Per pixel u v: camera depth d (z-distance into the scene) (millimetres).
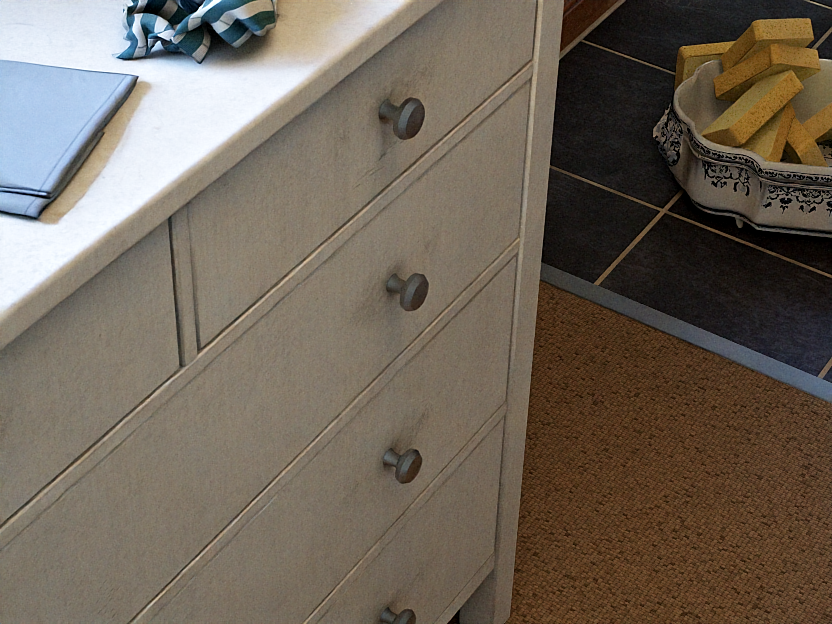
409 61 1402
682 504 2274
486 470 1886
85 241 1112
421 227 1532
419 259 1553
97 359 1189
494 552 2008
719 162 2625
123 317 1196
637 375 2452
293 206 1333
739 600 2158
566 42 3051
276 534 1517
